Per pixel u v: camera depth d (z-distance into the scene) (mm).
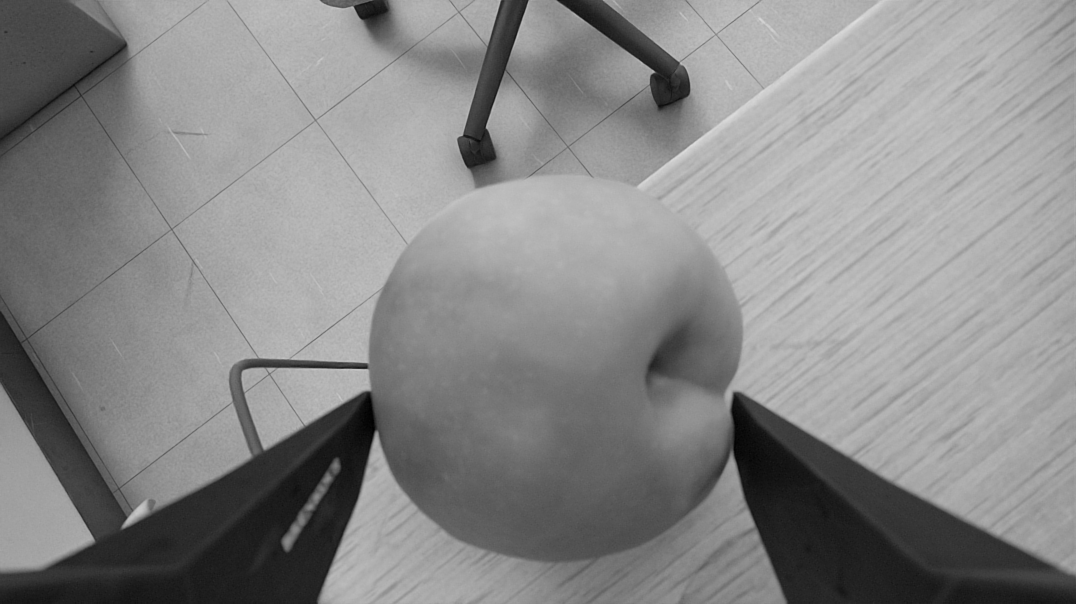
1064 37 168
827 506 88
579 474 93
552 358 90
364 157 964
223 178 978
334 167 966
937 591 67
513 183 112
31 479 833
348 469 111
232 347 945
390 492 167
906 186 166
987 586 61
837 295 164
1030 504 155
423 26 982
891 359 161
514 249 95
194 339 951
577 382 90
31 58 931
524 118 952
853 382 161
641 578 160
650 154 931
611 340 90
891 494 85
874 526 78
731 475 161
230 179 977
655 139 933
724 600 158
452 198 946
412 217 947
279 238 960
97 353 960
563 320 90
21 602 51
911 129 168
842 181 168
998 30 169
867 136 168
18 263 988
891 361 161
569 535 101
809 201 168
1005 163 165
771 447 104
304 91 985
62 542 811
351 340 932
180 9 1018
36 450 870
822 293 165
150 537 75
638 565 160
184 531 76
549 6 970
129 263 974
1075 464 155
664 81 891
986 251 163
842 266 165
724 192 170
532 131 949
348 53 986
